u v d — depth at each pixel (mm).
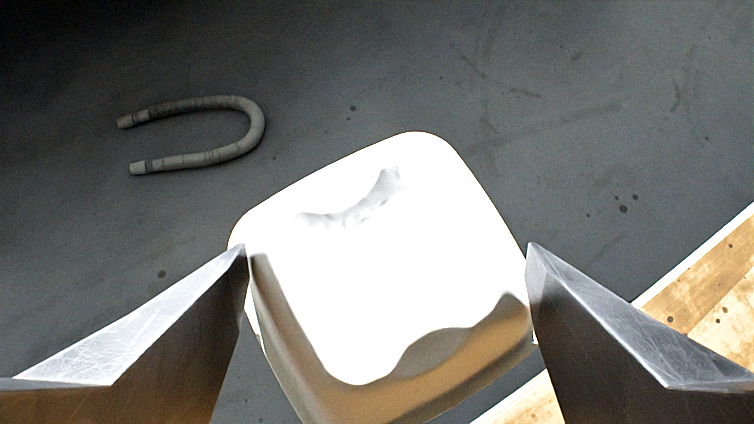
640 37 1292
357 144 1190
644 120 1184
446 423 929
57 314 1047
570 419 100
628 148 1154
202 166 1185
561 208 1100
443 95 1236
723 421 58
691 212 1080
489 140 1179
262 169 1174
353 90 1254
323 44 1321
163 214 1138
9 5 1470
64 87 1312
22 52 1379
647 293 193
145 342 82
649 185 1112
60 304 1057
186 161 1158
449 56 1286
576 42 1291
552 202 1107
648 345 79
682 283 170
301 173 1165
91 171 1195
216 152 1161
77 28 1404
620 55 1269
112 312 1045
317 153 1185
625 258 1045
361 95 1247
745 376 70
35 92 1312
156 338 83
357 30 1336
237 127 1226
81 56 1356
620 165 1137
